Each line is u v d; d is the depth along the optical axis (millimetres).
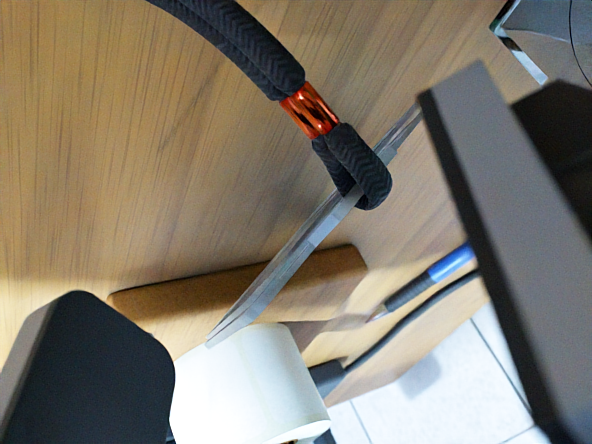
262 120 155
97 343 73
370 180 100
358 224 237
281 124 160
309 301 239
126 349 77
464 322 501
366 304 332
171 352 218
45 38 107
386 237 262
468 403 539
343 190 107
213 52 128
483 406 524
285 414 213
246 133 156
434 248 304
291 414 214
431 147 210
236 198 180
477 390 527
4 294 168
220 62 131
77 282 180
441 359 562
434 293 378
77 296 74
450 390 557
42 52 109
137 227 170
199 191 169
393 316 380
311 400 225
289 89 94
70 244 162
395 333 399
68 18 106
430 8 147
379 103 172
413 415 610
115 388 72
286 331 246
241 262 218
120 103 128
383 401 652
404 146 200
